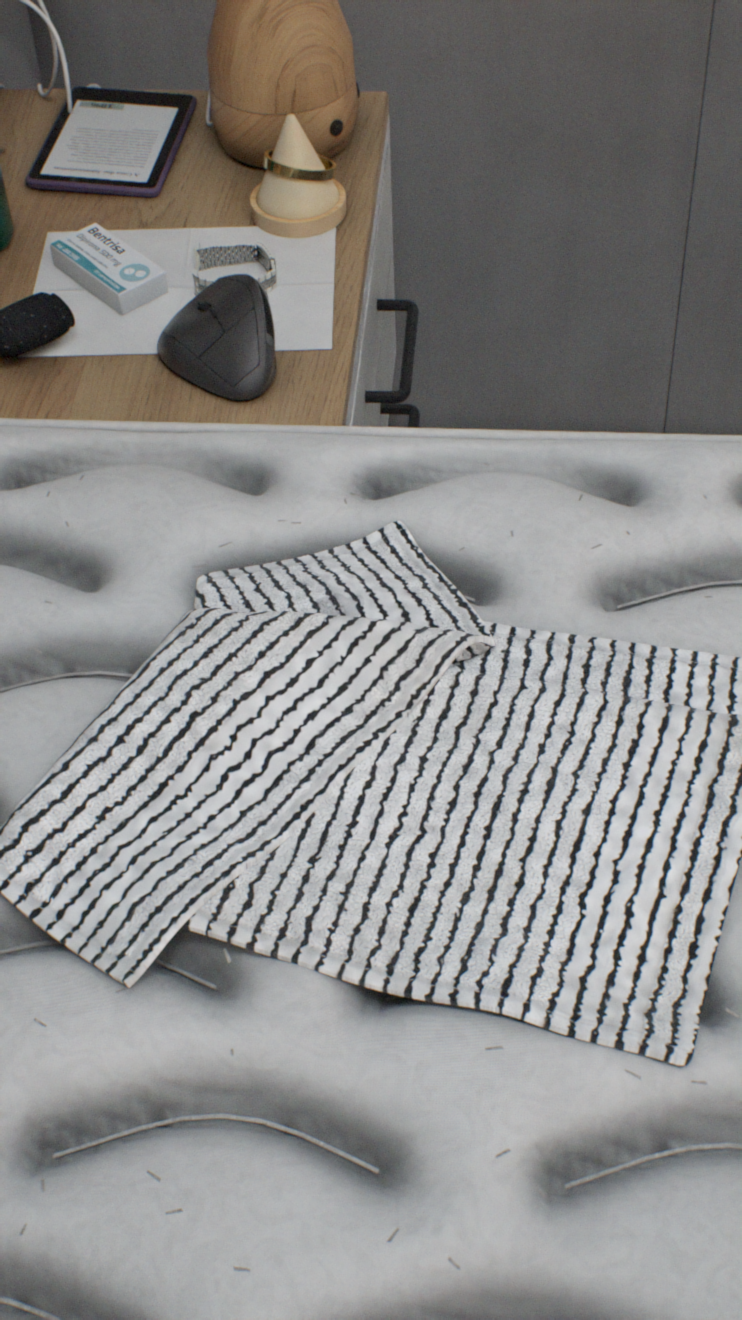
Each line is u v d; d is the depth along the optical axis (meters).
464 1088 0.782
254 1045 0.805
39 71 1.842
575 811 0.871
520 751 0.899
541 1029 0.801
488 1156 0.761
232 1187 0.754
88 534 1.050
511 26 1.764
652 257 1.953
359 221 1.407
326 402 1.247
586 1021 0.799
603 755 0.894
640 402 2.106
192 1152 0.769
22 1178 0.770
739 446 1.087
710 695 0.931
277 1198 0.750
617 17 1.748
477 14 1.757
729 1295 0.714
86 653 1.000
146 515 1.051
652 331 2.027
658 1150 0.786
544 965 0.821
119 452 1.120
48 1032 0.807
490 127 1.849
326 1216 0.745
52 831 0.875
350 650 0.933
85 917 0.851
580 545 1.023
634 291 1.988
